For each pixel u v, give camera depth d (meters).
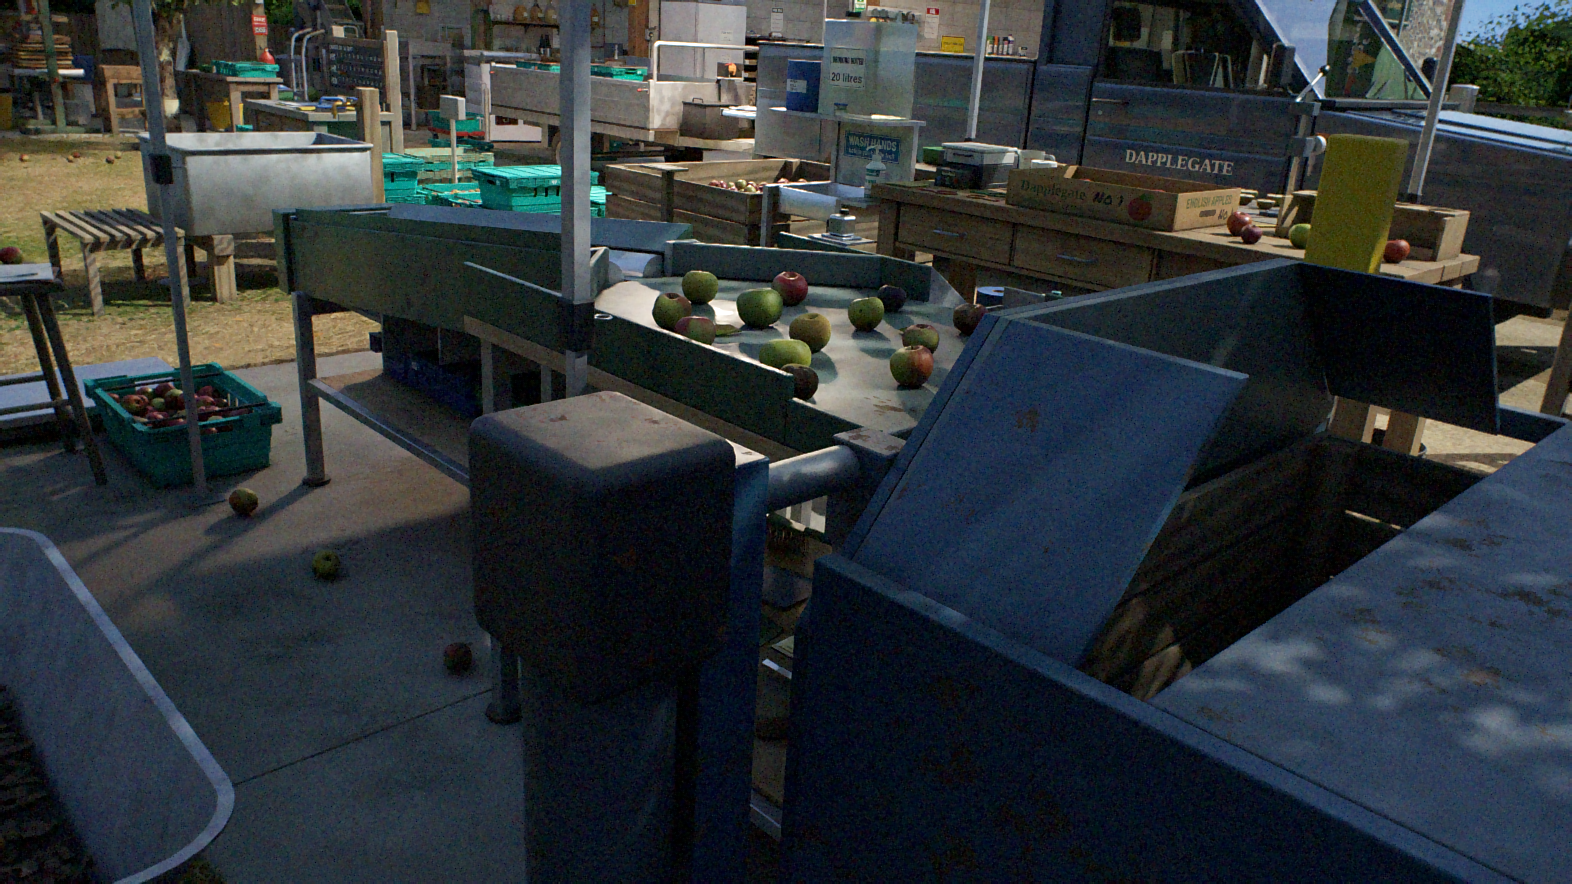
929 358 1.700
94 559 2.891
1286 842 0.817
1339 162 2.039
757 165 5.839
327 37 7.365
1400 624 1.070
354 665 2.493
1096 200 3.462
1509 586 1.165
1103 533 1.049
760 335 1.965
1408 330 1.709
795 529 2.562
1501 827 0.787
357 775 2.134
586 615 0.943
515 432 0.990
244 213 5.416
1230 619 1.873
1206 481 1.738
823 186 4.639
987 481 1.143
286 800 2.055
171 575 2.834
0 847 1.230
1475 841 0.771
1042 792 0.974
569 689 0.976
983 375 1.220
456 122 12.557
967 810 1.043
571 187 1.595
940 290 2.338
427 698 2.389
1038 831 0.985
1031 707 0.965
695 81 10.875
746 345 1.896
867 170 4.147
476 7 13.968
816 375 1.608
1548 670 1.003
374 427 3.021
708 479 0.987
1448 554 1.235
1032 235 3.632
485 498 1.021
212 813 1.090
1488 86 11.604
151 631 2.578
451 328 2.644
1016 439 1.154
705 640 1.043
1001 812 1.012
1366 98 5.628
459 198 6.828
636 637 0.981
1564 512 1.377
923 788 1.079
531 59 13.250
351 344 4.883
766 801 1.767
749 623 1.156
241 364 4.552
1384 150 1.982
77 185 8.534
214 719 2.275
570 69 1.542
